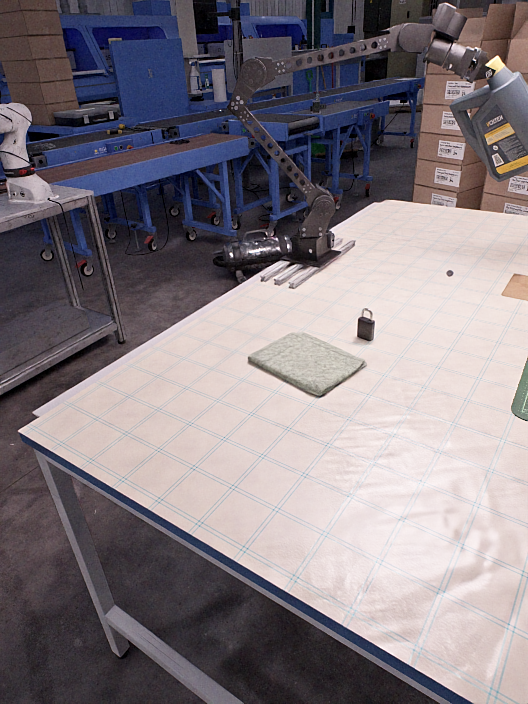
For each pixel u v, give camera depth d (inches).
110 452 34.25
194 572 61.02
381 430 34.80
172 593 58.82
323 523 28.38
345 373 39.85
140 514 31.93
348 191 207.62
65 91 157.19
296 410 37.14
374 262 60.58
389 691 48.93
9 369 91.05
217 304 53.18
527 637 22.54
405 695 48.56
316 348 43.22
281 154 54.32
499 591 24.44
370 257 62.01
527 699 20.46
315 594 24.78
